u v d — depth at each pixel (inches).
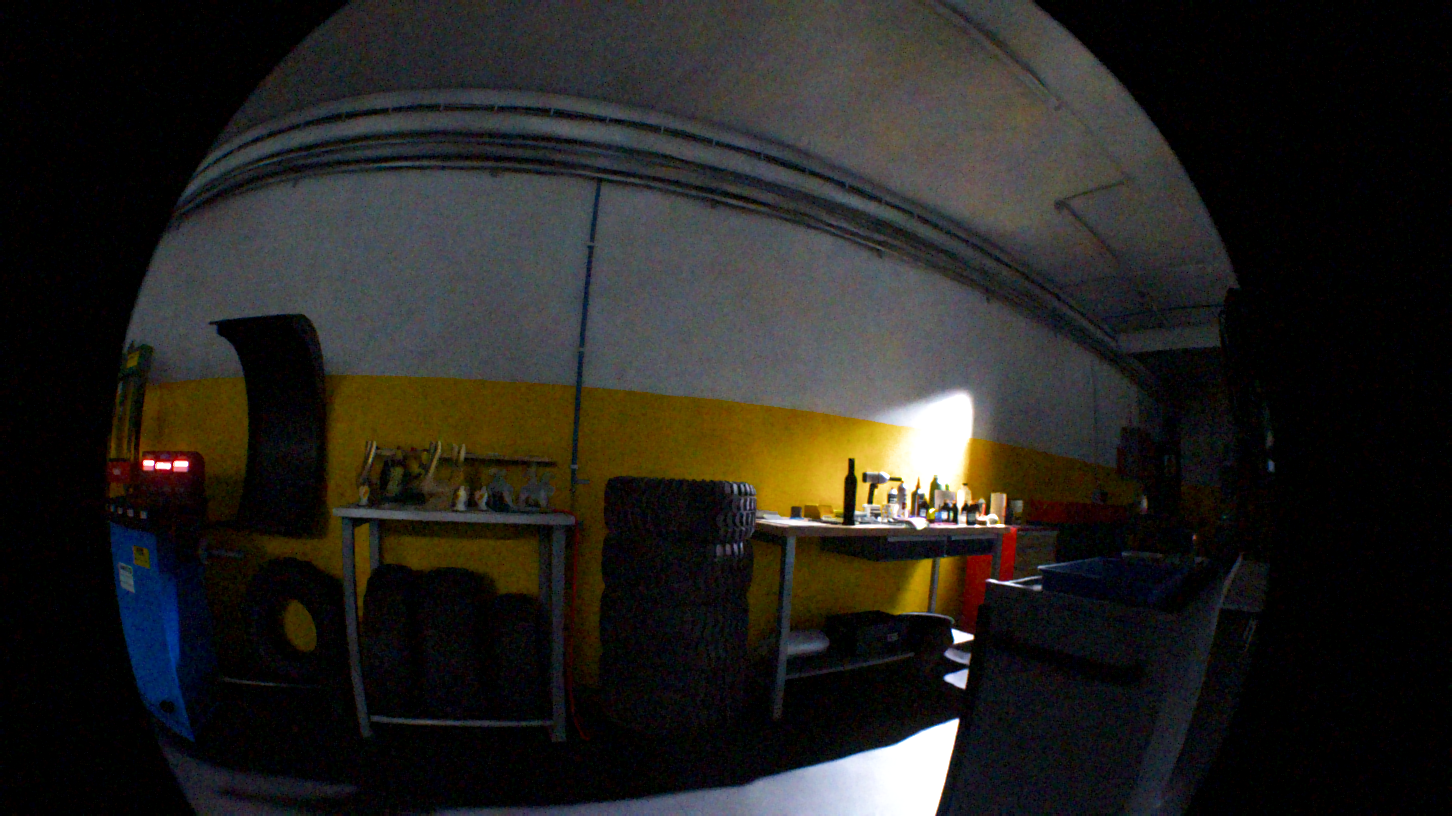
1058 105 63.75
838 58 77.65
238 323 57.59
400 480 70.75
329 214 78.03
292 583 71.68
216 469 71.57
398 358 86.91
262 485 74.44
